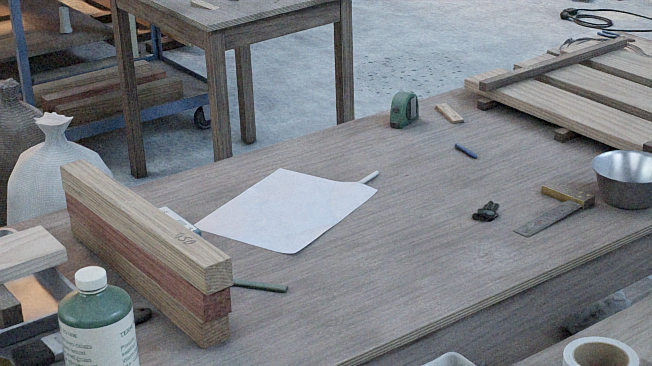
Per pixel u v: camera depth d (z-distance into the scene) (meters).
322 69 4.964
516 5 5.790
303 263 1.778
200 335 1.556
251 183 2.058
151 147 4.212
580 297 1.835
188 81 4.431
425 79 4.806
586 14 5.561
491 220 1.890
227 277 1.533
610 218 1.888
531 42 5.226
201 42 3.246
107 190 1.733
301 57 5.124
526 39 5.269
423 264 1.763
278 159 2.154
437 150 2.171
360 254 1.799
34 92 4.180
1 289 1.633
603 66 2.473
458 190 2.005
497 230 1.861
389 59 5.062
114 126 4.049
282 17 3.314
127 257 1.706
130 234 1.671
